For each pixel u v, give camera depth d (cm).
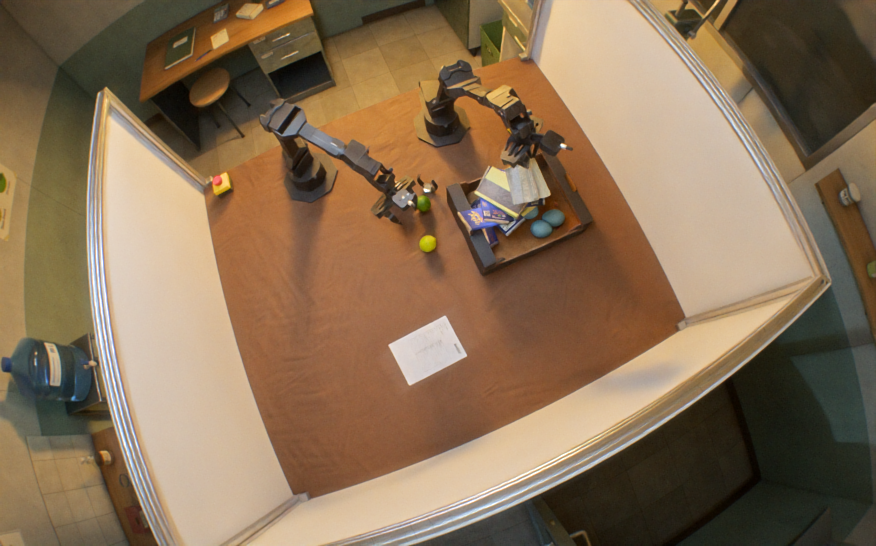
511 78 155.4
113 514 117.3
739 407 194.9
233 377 115.3
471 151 145.9
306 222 139.2
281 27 189.4
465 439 119.7
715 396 203.9
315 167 135.9
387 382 124.7
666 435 199.2
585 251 135.4
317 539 66.6
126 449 54.7
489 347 127.4
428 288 132.6
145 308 82.4
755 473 185.3
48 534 71.4
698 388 57.8
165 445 68.4
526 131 87.8
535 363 125.8
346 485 115.5
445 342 127.9
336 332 129.0
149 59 188.6
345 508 87.7
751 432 186.5
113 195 80.5
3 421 76.5
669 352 103.8
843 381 110.4
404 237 137.3
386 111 151.3
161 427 70.1
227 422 99.4
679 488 189.8
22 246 118.2
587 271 133.6
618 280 132.6
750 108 125.9
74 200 170.5
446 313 130.4
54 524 77.9
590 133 144.3
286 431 120.1
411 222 138.7
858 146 80.7
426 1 281.0
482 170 143.7
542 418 106.6
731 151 81.1
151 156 106.6
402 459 118.1
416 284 133.0
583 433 73.4
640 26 90.2
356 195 141.7
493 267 126.7
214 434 90.0
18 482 70.2
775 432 163.4
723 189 89.4
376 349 127.5
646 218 132.1
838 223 87.4
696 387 58.4
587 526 186.7
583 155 145.4
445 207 140.0
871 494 85.6
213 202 142.3
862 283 82.0
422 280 133.3
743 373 186.1
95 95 199.6
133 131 97.0
